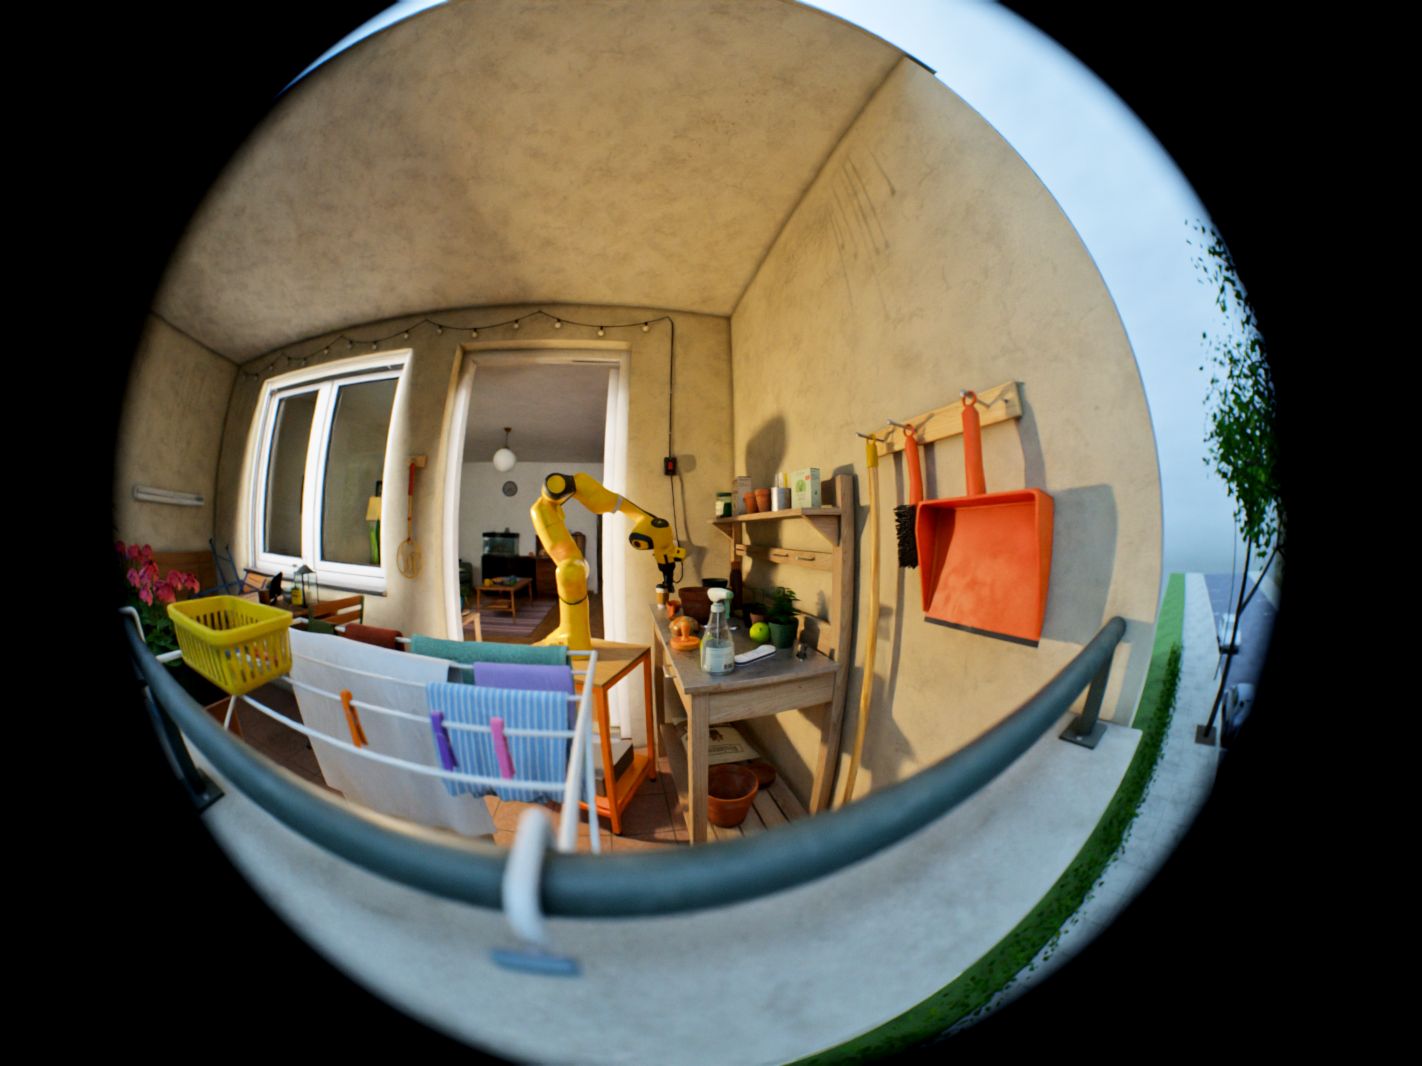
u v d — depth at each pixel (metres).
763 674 0.781
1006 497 0.370
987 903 0.072
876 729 0.690
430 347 1.490
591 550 6.305
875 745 0.679
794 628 0.960
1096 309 0.218
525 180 0.818
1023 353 0.372
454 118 0.435
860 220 0.707
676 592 1.729
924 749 0.529
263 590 0.824
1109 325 0.205
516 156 0.694
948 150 0.349
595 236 1.199
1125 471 0.223
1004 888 0.077
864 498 0.825
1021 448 0.403
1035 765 0.198
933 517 0.535
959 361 0.511
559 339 1.670
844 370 0.887
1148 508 0.187
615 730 1.778
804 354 1.100
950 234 0.448
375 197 0.593
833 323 0.916
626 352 1.851
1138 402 0.189
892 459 0.722
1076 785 0.132
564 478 1.216
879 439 0.725
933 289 0.536
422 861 0.057
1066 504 0.324
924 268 0.544
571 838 0.137
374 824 0.061
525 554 6.012
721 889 0.078
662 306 1.789
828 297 0.925
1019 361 0.383
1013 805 0.161
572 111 0.563
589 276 1.475
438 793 0.322
